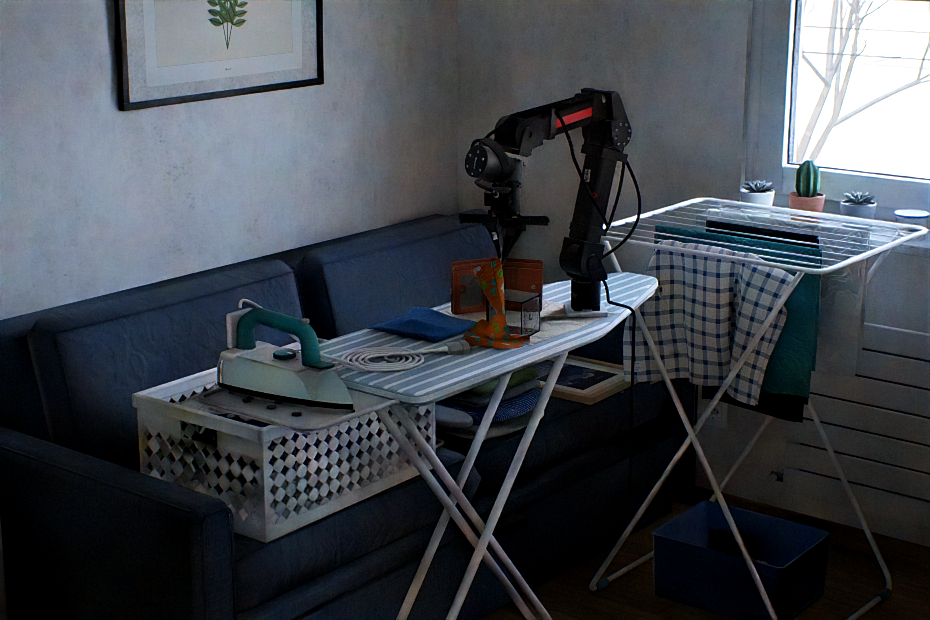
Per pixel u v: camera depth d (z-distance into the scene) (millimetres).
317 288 4201
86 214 3922
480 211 4752
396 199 4817
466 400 3954
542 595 4120
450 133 4967
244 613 3336
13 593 3581
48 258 3855
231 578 3236
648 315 3821
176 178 4128
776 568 3876
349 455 3689
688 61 4434
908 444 4170
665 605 4065
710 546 4262
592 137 3261
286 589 3427
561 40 4683
